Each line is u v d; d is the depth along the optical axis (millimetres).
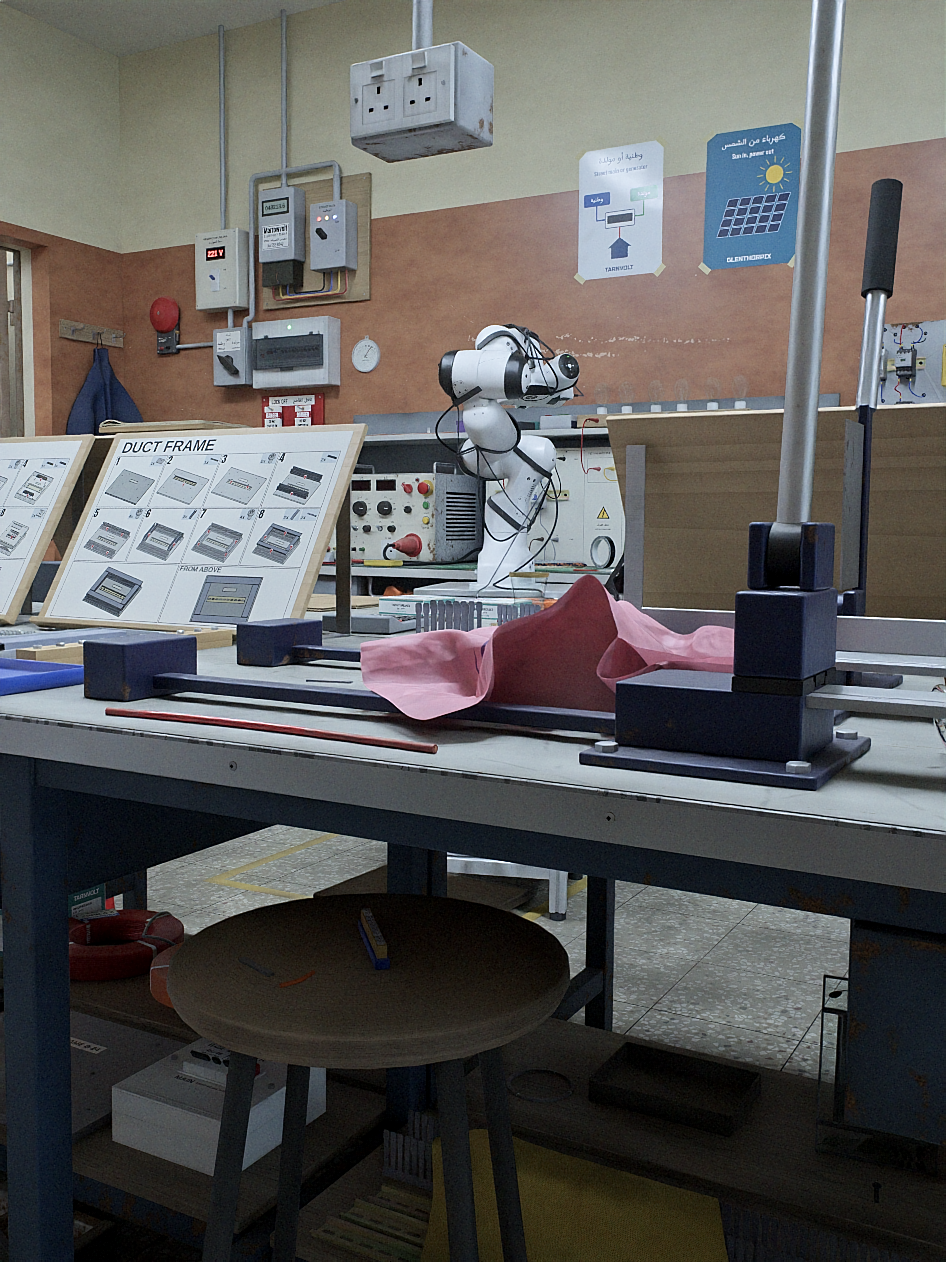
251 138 4687
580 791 697
